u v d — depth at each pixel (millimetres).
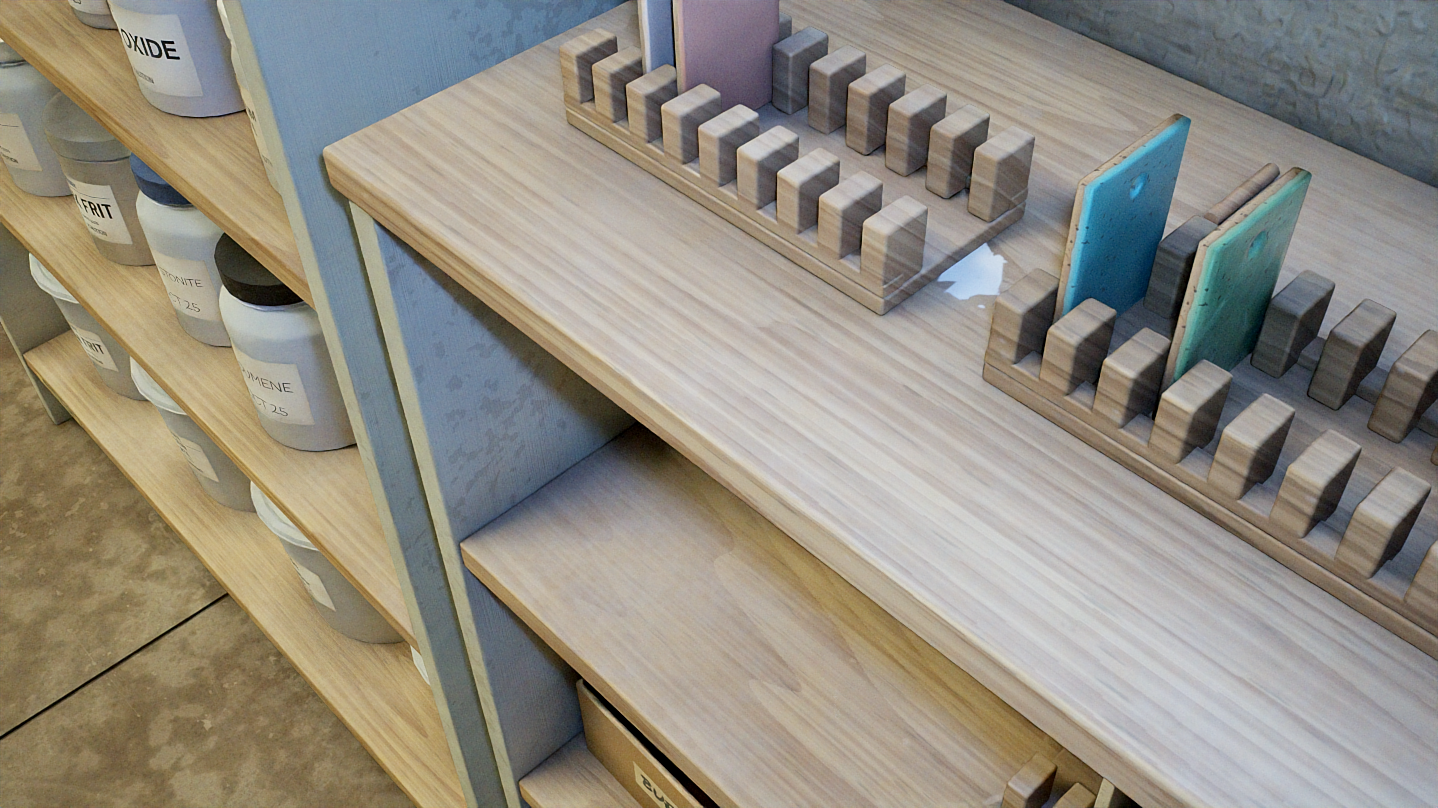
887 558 404
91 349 1510
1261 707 365
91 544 1568
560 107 578
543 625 689
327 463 1015
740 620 684
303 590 1361
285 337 943
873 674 659
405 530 801
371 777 1347
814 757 629
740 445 438
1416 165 528
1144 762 356
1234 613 387
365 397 724
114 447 1508
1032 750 628
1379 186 524
